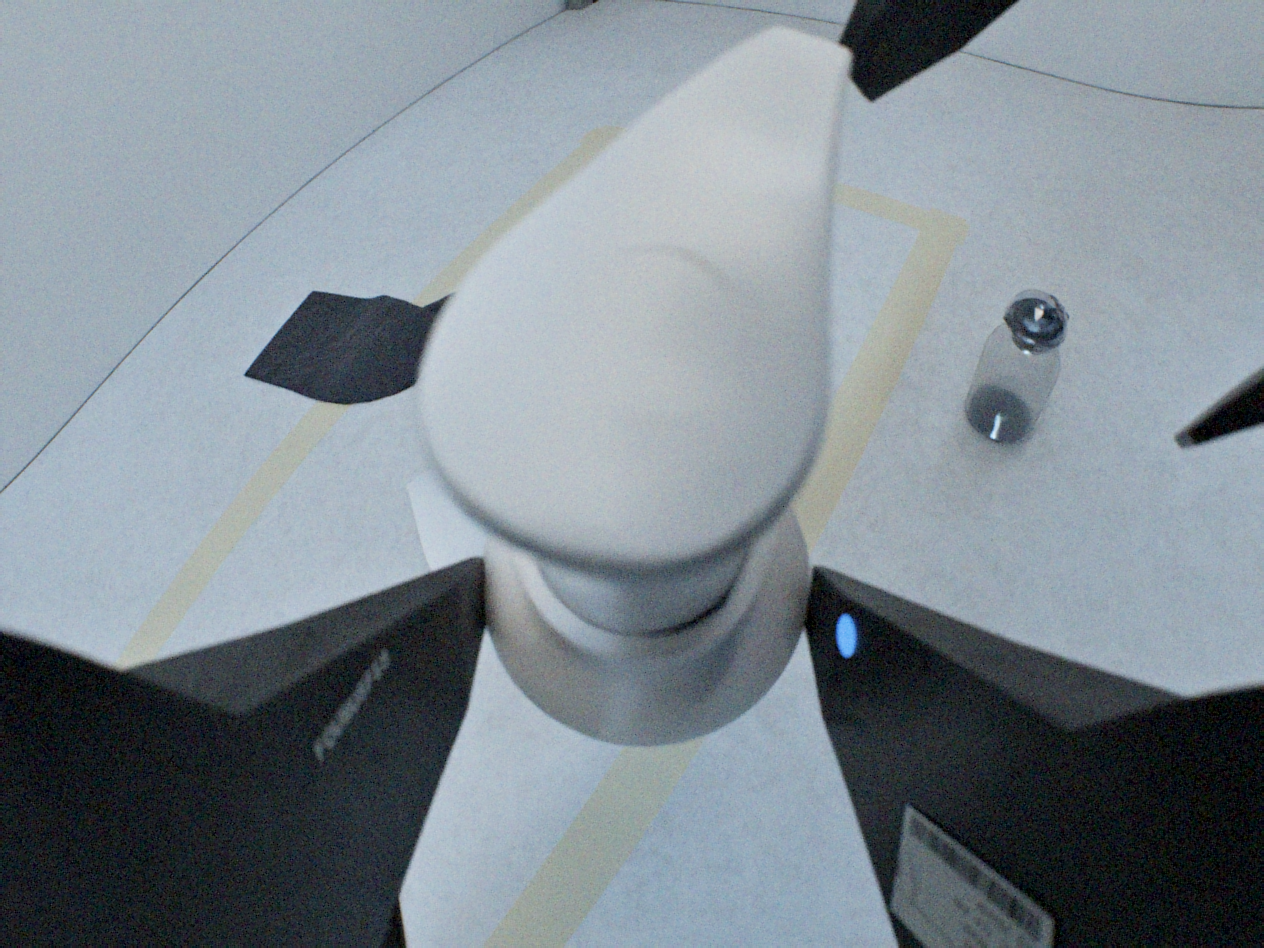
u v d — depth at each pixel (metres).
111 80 0.415
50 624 0.368
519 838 0.275
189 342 0.512
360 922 0.055
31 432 0.461
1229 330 0.374
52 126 0.397
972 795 0.051
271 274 0.543
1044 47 0.583
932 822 0.057
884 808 0.067
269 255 0.562
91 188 0.434
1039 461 0.343
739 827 0.267
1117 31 0.535
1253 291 0.392
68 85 0.395
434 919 0.255
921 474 0.350
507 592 0.093
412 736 0.070
